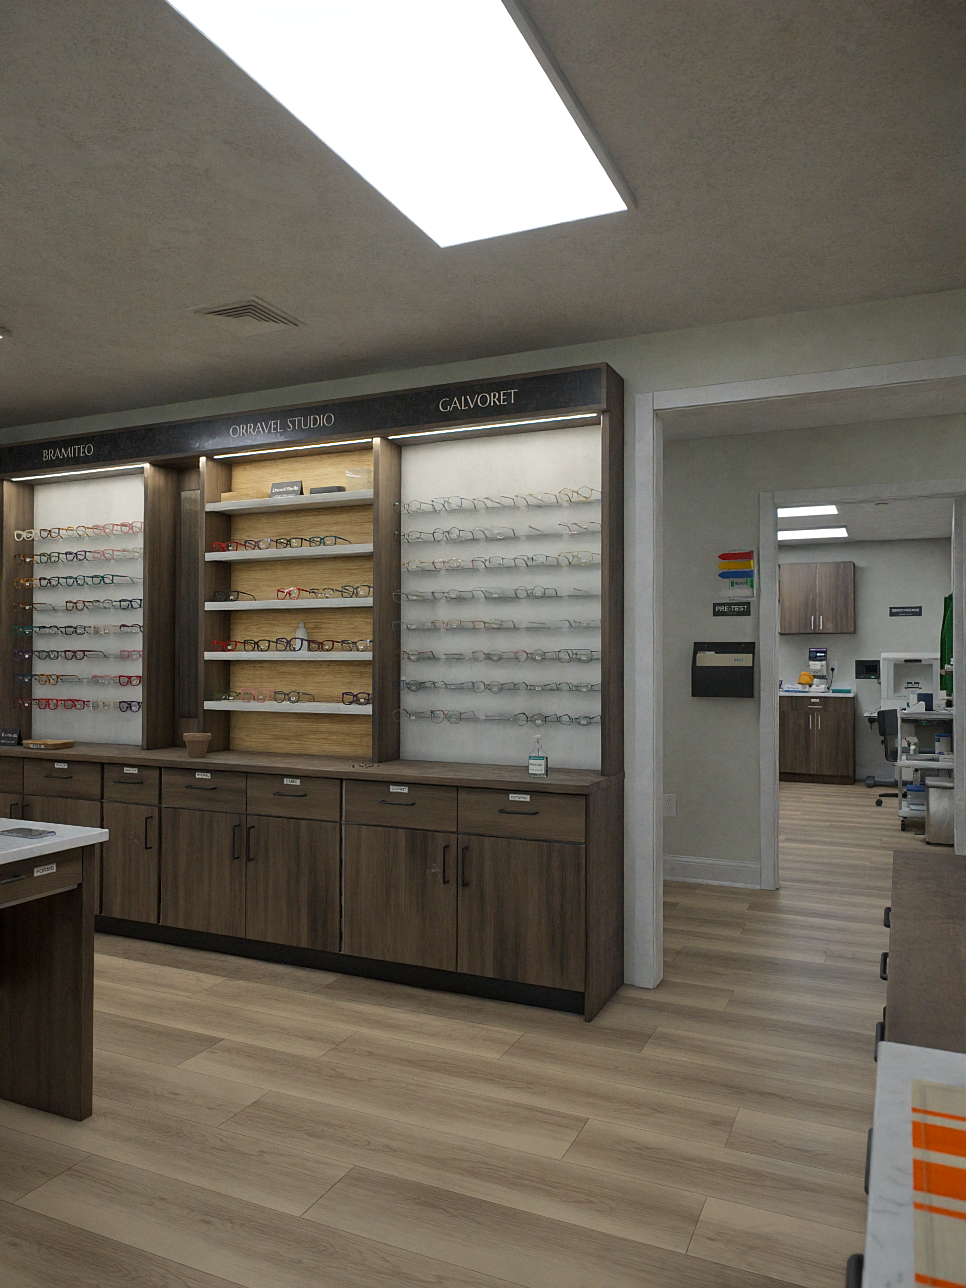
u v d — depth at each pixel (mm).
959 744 4668
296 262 2861
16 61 1902
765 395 3280
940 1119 637
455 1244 1920
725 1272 1835
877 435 4728
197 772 3784
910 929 1437
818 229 2632
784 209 2516
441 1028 3045
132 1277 1815
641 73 1934
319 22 1744
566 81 1947
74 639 4663
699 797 5073
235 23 1747
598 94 2007
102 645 4582
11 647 4673
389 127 2087
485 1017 3139
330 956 3597
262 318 3311
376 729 3712
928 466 4627
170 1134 2361
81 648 4642
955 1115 643
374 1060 2800
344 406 3764
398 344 3603
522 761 3640
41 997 2489
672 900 4676
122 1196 2088
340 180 2370
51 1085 2469
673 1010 3207
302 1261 1864
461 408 3543
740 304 3188
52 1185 2131
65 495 4705
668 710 5152
